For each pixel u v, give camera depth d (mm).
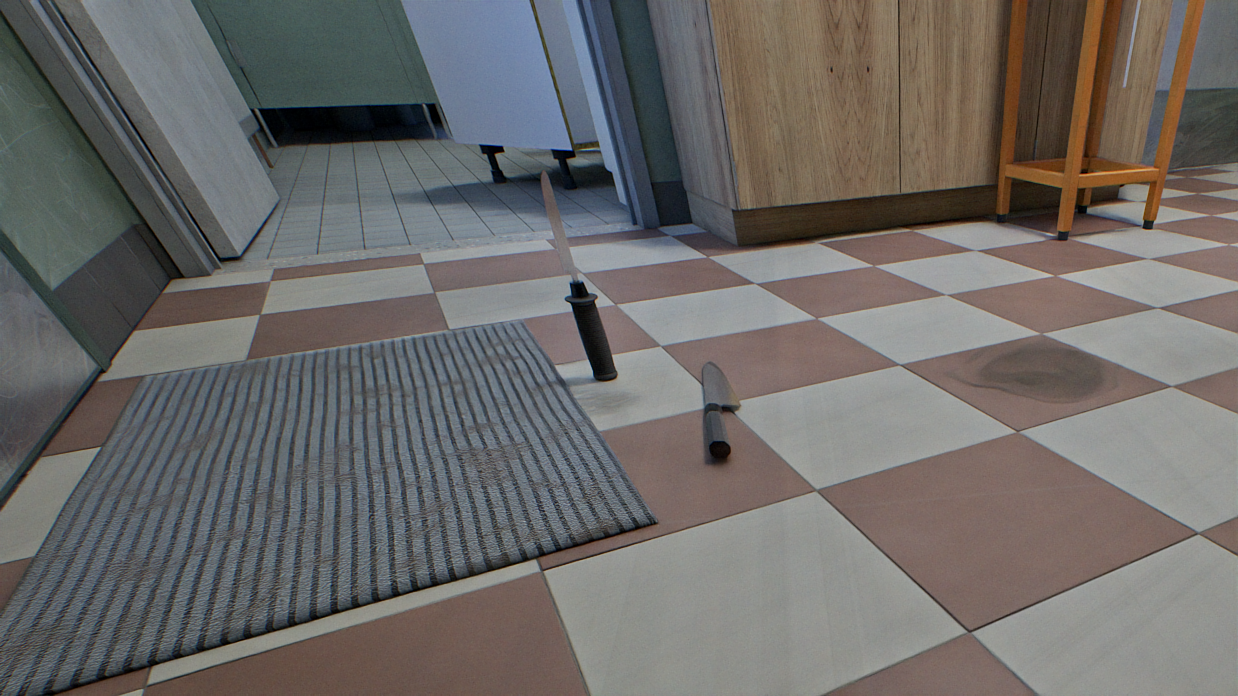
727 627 561
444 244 1668
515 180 2489
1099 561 632
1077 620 567
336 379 971
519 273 1451
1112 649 540
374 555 632
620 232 1777
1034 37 1668
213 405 900
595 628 560
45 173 1096
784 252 1599
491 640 549
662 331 1151
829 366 1024
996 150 1787
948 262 1523
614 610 578
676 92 1600
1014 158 1828
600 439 820
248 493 721
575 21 1809
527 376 979
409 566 619
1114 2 1652
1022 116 1770
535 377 976
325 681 513
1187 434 842
